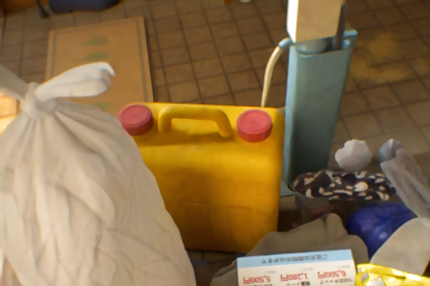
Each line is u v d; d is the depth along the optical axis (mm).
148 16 1609
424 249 827
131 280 591
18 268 535
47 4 1697
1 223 471
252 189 790
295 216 1088
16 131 438
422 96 1292
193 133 801
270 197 811
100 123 471
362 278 700
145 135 799
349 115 1268
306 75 825
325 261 755
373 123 1245
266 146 773
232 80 1384
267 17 1560
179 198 848
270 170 755
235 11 1592
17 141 431
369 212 924
